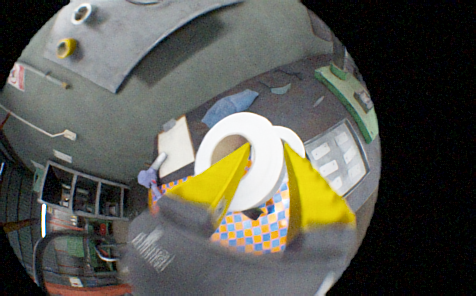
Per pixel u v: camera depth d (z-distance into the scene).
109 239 0.056
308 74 0.181
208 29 0.236
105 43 0.204
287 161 0.083
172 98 0.567
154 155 0.663
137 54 0.304
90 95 0.418
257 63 0.356
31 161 0.674
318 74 0.124
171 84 0.488
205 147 0.209
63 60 0.150
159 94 0.532
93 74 0.312
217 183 0.079
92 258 1.579
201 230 0.051
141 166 1.269
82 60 0.219
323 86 0.132
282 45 0.205
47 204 0.537
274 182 0.095
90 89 0.386
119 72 0.357
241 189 0.128
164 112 0.649
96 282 1.253
